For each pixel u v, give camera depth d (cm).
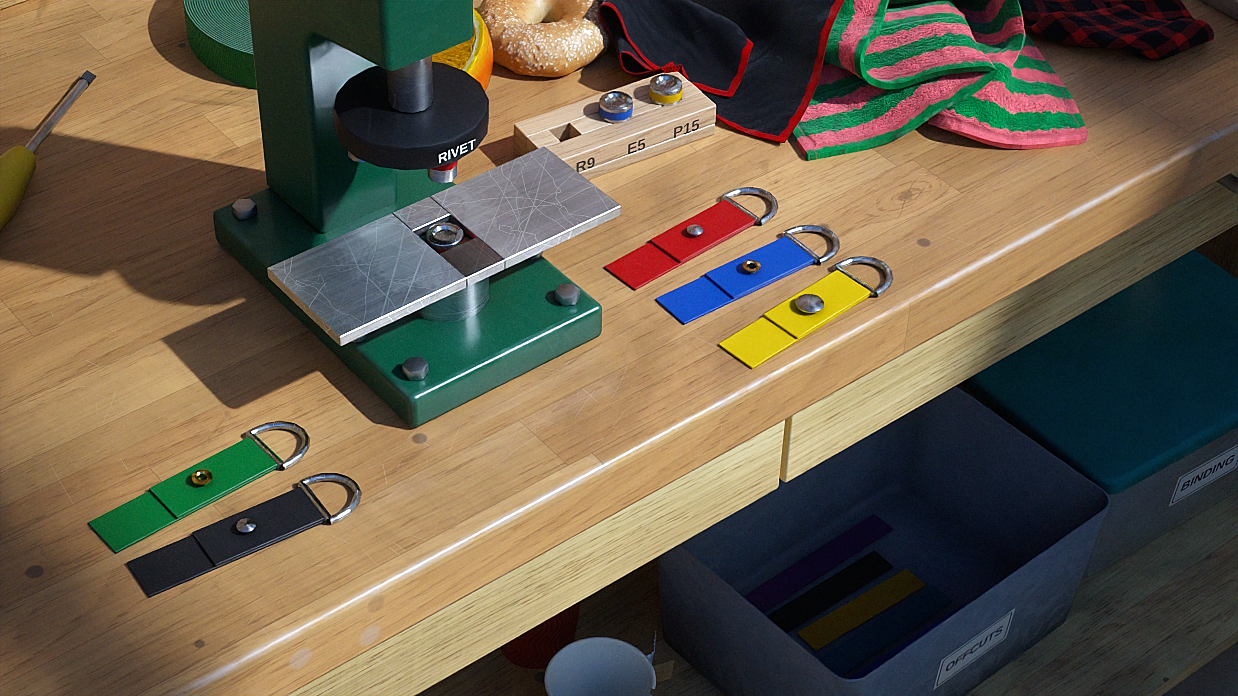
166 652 95.6
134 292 114.1
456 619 113.7
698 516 123.5
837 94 128.3
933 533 199.3
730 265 116.5
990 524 195.6
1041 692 185.6
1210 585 195.4
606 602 192.2
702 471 121.2
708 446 110.0
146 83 128.7
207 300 113.8
